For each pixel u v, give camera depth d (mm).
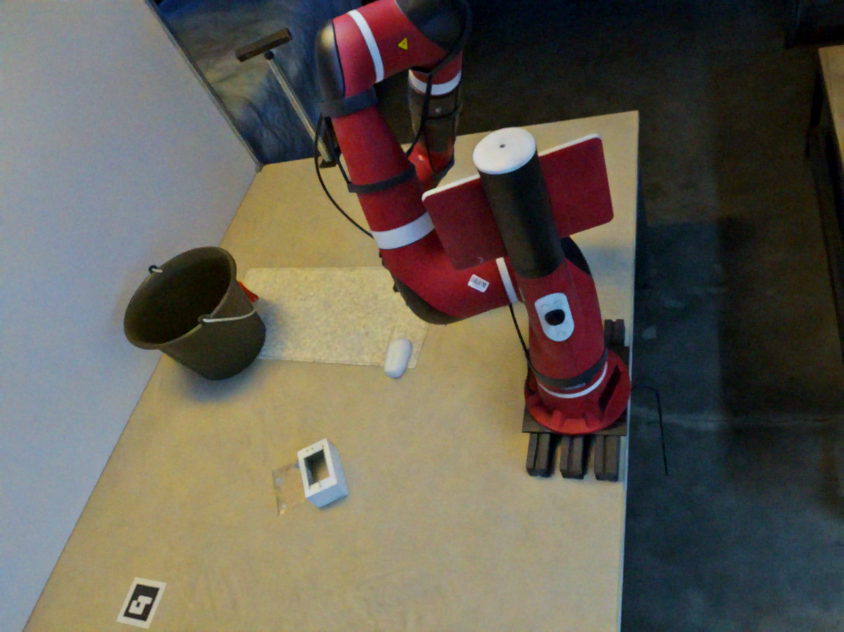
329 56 883
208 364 1581
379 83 3825
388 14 883
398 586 1181
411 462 1331
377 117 929
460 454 1304
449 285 1031
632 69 3090
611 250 1491
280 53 2723
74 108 1562
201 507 1441
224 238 2057
